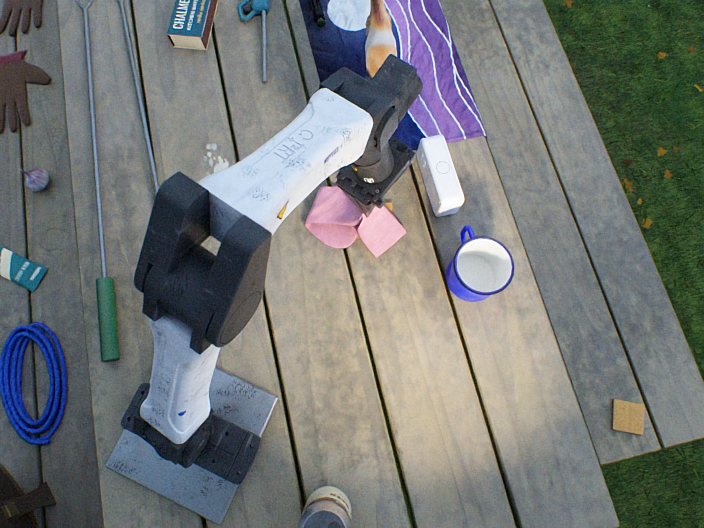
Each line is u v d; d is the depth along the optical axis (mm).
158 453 613
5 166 1158
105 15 900
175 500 660
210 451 668
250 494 677
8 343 1027
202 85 857
